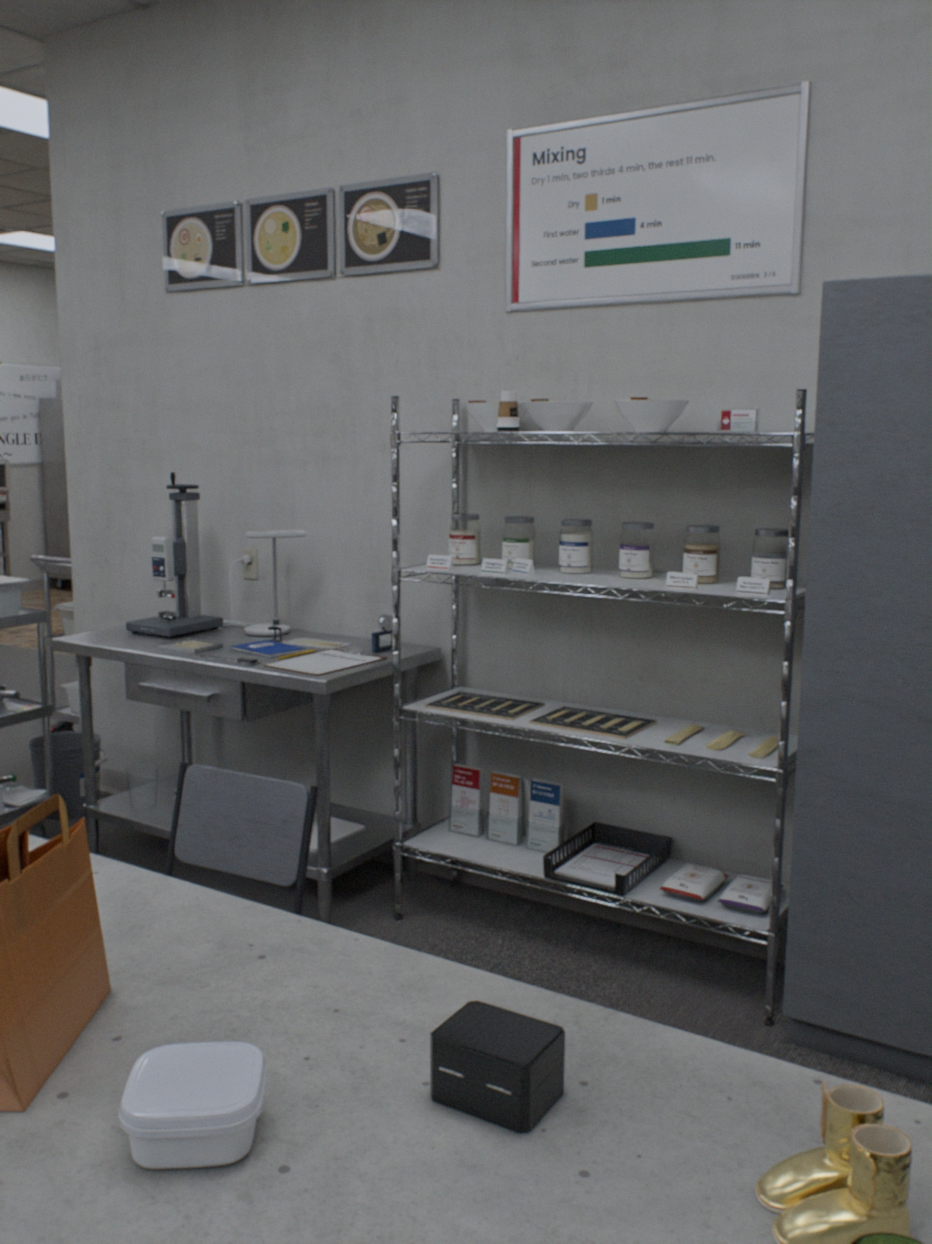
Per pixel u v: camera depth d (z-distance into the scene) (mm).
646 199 3130
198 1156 1165
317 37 3651
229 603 4210
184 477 4247
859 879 2595
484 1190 1140
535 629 3515
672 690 3295
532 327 3378
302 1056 1384
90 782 3918
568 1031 1443
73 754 4344
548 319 3346
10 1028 1272
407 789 3741
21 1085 1273
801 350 2965
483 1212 1108
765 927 2873
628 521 3297
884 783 2535
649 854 3337
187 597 3992
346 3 3574
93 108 4239
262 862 2302
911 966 2558
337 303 3754
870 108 2795
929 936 2527
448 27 3392
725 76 2974
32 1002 1323
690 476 3176
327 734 3316
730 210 3010
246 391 4022
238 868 2327
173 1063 1241
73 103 4292
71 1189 1141
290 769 4159
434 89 3447
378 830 3708
